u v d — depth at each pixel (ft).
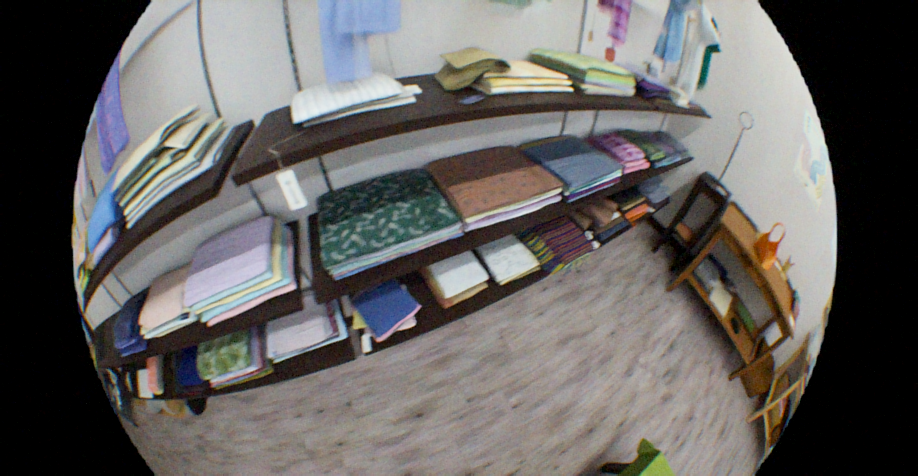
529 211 2.573
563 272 3.886
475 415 3.427
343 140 1.151
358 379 3.763
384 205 2.291
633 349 4.004
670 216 5.724
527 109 1.511
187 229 1.786
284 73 1.526
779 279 1.970
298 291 1.893
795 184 1.446
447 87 1.615
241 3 0.851
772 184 2.288
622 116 3.842
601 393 3.506
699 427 2.415
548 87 1.767
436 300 3.514
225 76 1.223
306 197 2.432
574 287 5.083
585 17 2.136
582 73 1.796
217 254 1.734
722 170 3.740
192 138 0.985
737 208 3.332
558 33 2.263
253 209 2.172
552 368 3.928
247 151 1.123
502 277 3.608
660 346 3.948
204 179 0.959
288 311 1.777
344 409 3.369
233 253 1.754
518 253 3.840
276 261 1.870
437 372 3.931
